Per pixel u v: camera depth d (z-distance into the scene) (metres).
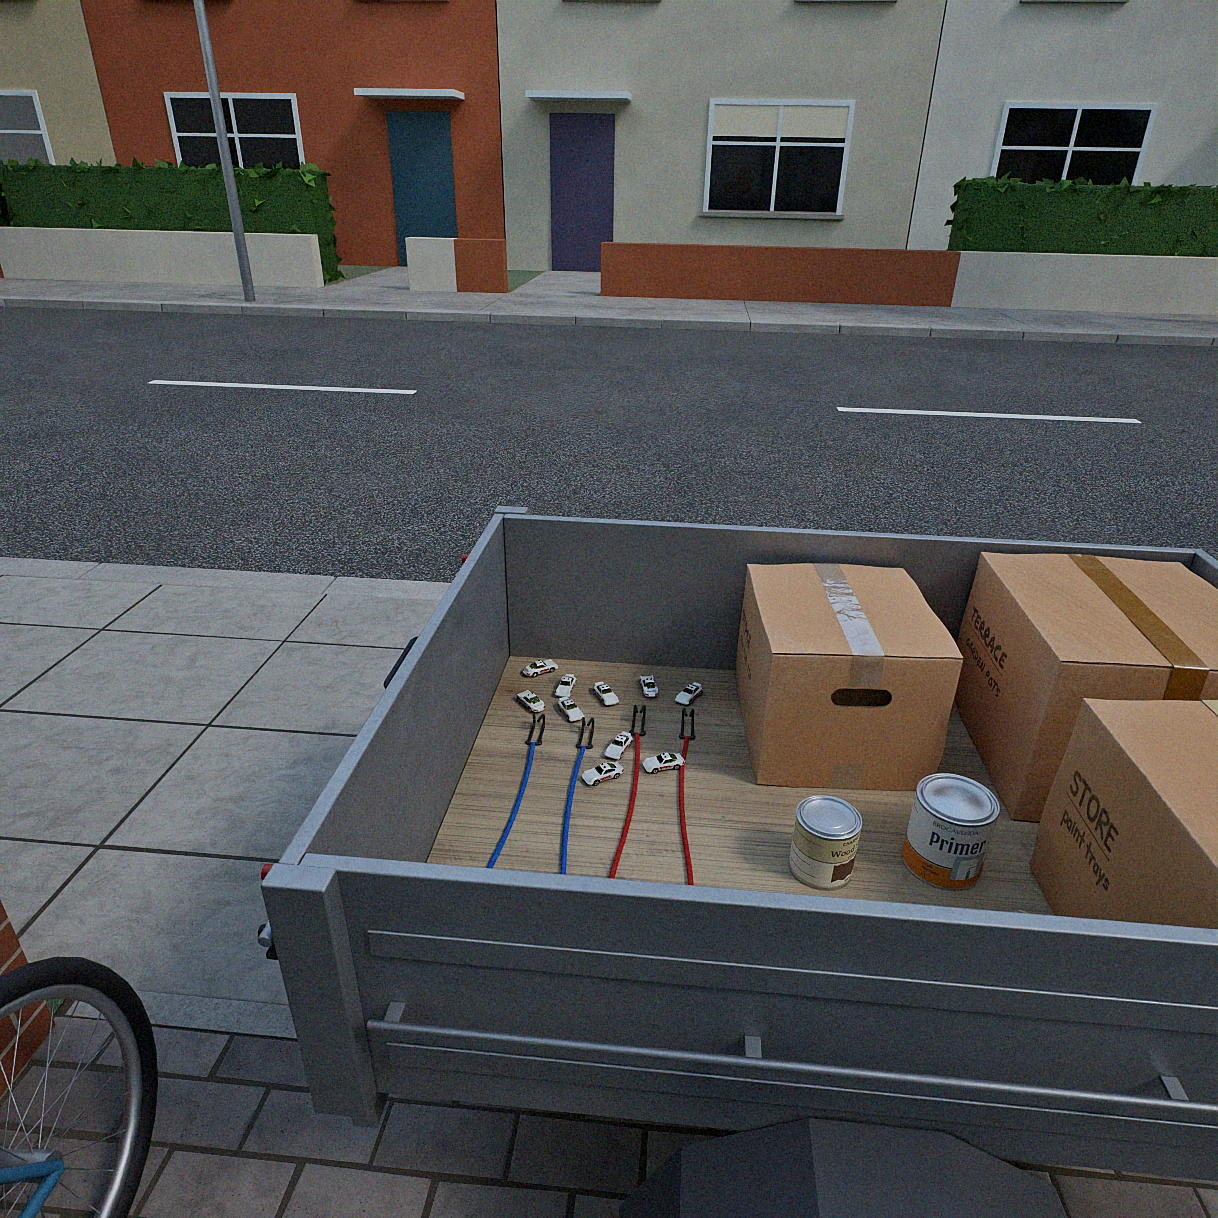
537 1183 1.238
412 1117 1.321
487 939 0.813
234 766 2.087
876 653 1.269
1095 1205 1.224
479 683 1.497
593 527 1.598
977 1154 0.877
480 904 0.792
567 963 0.812
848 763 1.356
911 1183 0.831
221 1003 1.492
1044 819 1.186
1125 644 1.224
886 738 1.331
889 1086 0.856
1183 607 1.334
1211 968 0.741
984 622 1.476
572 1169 1.255
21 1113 1.316
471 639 1.420
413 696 1.121
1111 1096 0.782
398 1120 1.316
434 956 0.826
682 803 1.335
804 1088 0.864
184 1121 1.309
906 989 0.784
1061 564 1.475
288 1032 1.445
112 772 2.058
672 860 1.234
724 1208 0.853
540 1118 1.322
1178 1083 0.803
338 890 0.794
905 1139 0.869
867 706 1.308
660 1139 1.297
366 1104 0.909
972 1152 0.876
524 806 1.333
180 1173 1.241
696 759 1.448
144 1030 1.225
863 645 1.291
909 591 1.462
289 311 9.043
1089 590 1.381
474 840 1.264
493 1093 0.925
